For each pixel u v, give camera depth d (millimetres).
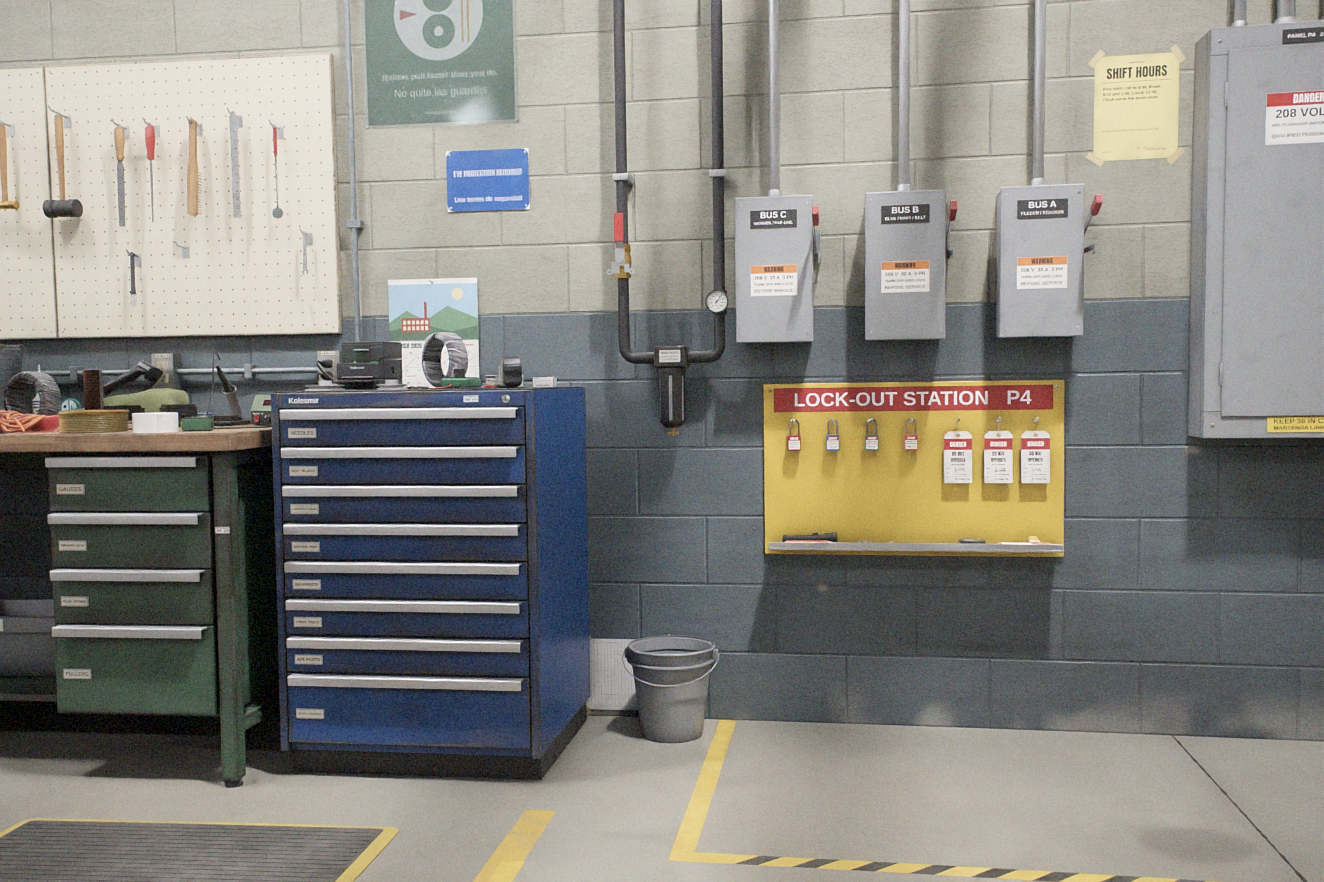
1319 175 3135
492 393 3002
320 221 3688
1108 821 2769
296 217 3699
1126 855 2576
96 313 3819
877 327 3350
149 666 3095
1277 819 2780
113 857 2624
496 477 3013
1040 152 3318
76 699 3132
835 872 2497
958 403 3439
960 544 3346
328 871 2520
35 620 3457
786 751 3298
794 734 3453
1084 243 3355
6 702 3965
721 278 3452
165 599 3078
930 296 3323
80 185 3802
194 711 3083
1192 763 3173
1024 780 3048
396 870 2541
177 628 3052
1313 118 3129
